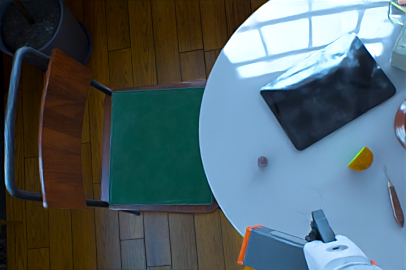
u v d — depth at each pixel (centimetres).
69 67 107.7
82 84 114.3
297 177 88.3
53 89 103.5
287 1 93.6
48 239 178.5
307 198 87.3
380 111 86.6
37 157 184.6
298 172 88.4
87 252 174.2
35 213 181.3
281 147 89.7
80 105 114.8
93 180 177.8
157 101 126.1
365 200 85.0
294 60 91.6
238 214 89.8
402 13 88.2
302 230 86.7
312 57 90.1
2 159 185.8
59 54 103.2
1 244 159.6
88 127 181.4
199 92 123.9
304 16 92.4
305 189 87.6
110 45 184.2
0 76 191.2
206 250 164.2
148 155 124.5
